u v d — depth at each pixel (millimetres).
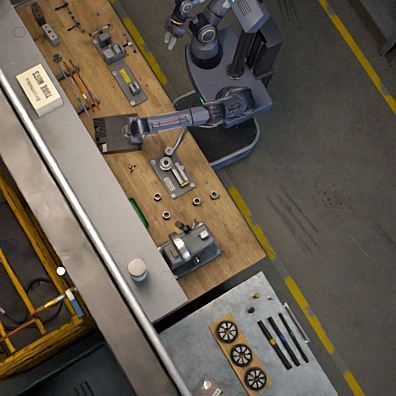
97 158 2586
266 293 3095
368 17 4436
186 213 3142
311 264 4059
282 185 4147
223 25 4337
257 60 3106
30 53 2652
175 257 2763
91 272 1860
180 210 3142
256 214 4095
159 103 3243
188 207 3148
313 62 4336
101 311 1841
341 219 4133
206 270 3094
